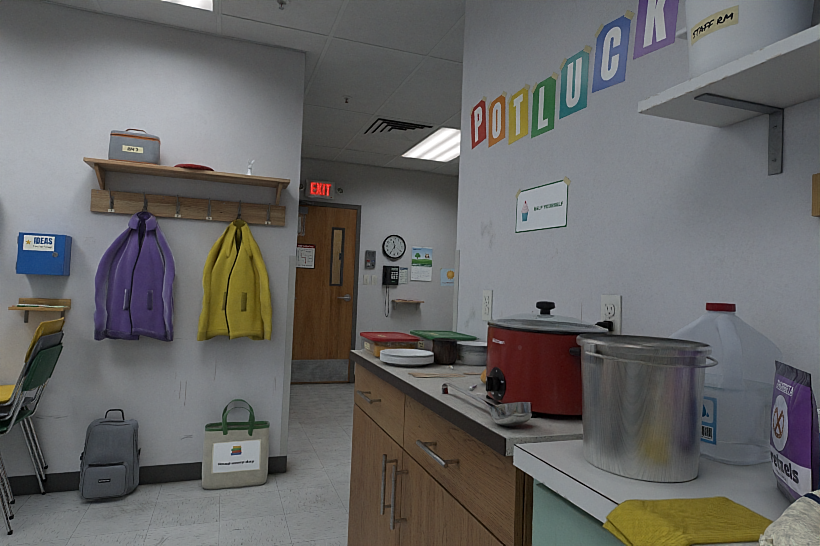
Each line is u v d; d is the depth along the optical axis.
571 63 1.517
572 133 1.497
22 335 2.744
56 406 2.788
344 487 2.974
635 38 1.281
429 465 1.288
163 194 2.979
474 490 1.060
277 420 3.165
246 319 3.006
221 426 3.008
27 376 2.381
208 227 3.055
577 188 1.463
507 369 1.113
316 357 5.975
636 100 1.268
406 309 6.365
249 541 2.324
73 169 2.834
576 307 1.441
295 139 3.234
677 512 0.614
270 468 3.143
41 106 2.792
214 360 3.052
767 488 0.726
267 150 3.176
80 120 2.850
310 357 5.952
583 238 1.427
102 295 2.769
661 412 0.725
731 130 1.025
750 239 0.976
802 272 0.887
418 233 6.437
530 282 1.662
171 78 3.005
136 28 2.951
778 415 0.678
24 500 2.670
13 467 2.722
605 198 1.353
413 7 2.690
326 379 6.007
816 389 0.859
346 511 2.663
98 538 2.310
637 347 0.728
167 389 2.967
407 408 1.457
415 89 3.795
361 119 4.531
